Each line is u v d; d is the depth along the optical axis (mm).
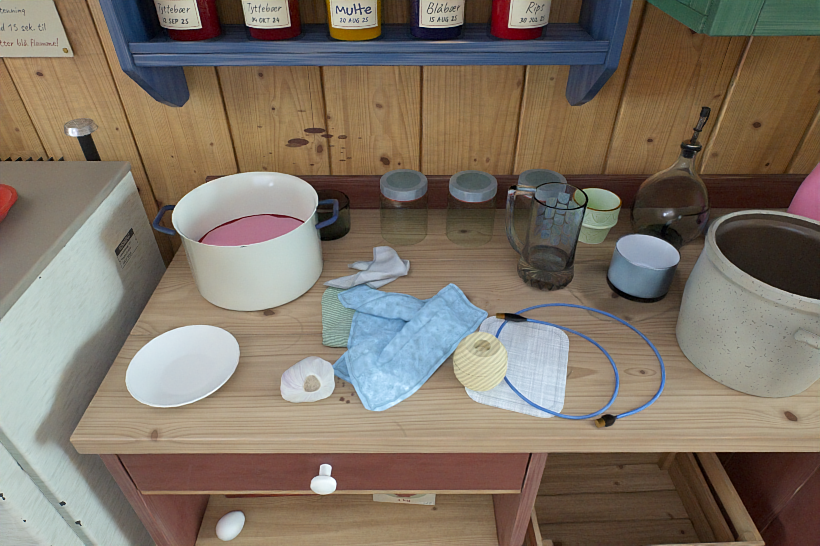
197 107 939
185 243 768
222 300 803
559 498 1366
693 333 707
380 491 761
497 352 657
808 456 1050
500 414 667
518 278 879
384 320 787
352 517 992
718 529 1206
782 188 1018
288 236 762
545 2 726
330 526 979
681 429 649
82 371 761
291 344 763
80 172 853
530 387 696
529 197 902
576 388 699
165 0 716
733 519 1151
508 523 862
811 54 884
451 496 1023
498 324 788
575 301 834
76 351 747
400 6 838
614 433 645
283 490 753
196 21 735
